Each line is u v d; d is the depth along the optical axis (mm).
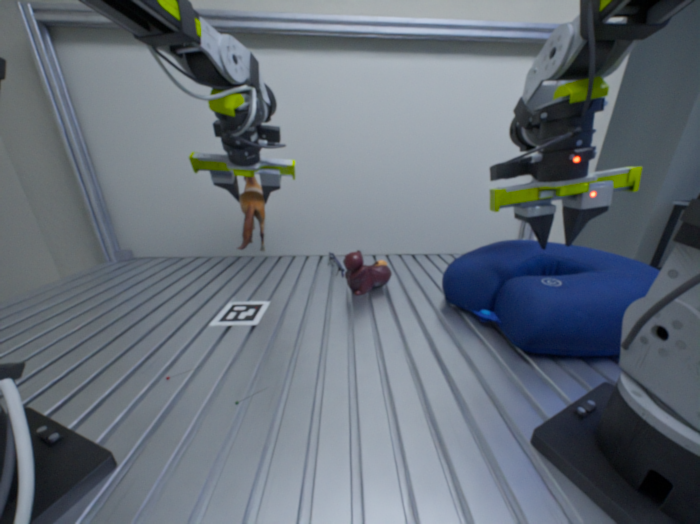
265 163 482
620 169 344
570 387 307
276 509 195
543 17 659
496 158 713
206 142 658
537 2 648
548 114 321
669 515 180
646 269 390
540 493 205
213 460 227
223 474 217
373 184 717
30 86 625
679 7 232
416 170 711
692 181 1949
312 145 674
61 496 189
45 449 221
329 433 251
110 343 388
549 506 197
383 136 677
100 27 564
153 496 206
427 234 775
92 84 603
